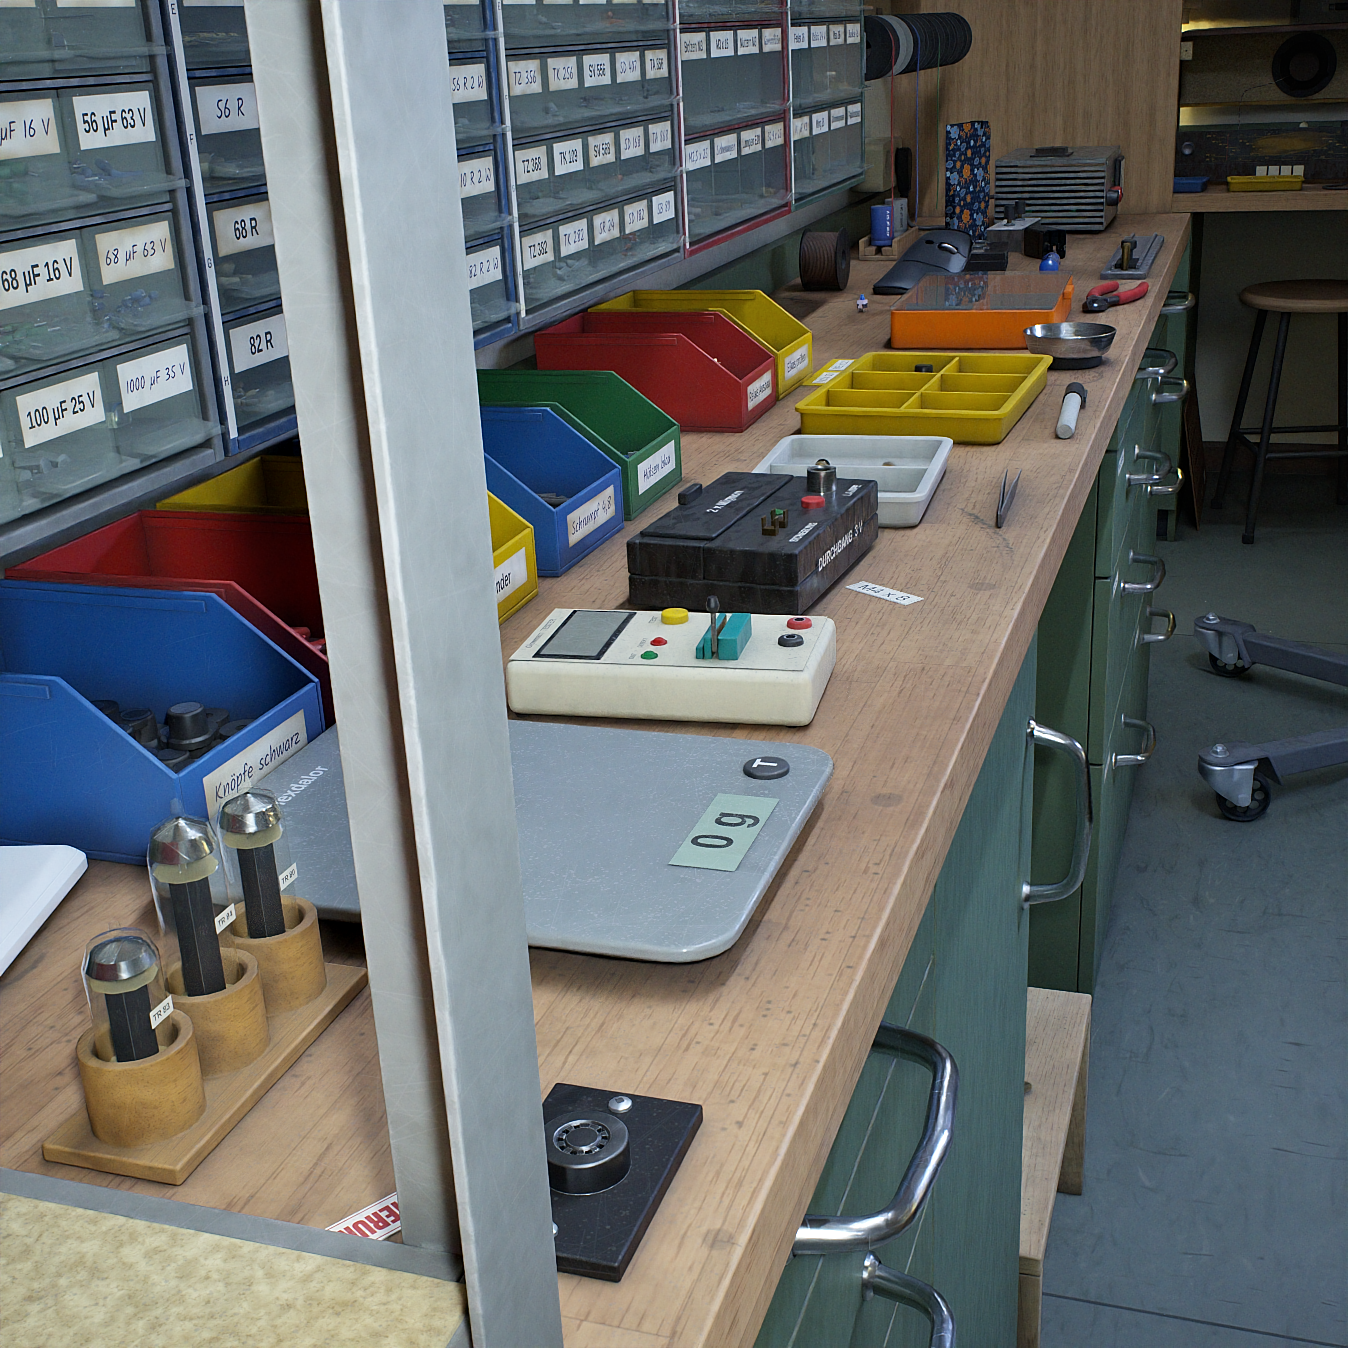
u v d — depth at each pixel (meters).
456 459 0.285
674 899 0.569
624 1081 0.503
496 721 0.308
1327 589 3.666
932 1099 0.639
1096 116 2.523
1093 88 2.511
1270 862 2.518
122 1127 0.472
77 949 0.594
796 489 0.977
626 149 1.135
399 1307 0.345
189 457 0.691
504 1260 0.330
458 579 0.289
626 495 1.075
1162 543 4.038
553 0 1.005
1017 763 1.131
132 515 0.858
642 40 1.206
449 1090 0.304
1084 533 1.827
